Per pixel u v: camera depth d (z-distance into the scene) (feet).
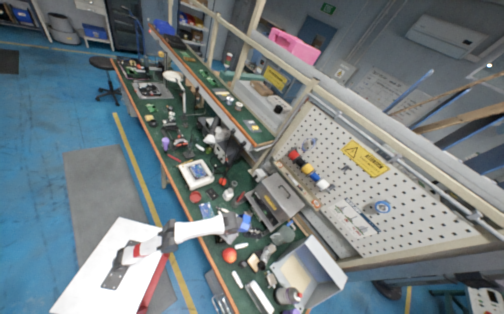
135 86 5.279
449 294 6.561
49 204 4.473
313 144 2.949
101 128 6.720
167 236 1.933
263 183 3.062
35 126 5.791
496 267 1.761
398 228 2.308
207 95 4.019
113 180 5.492
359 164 2.467
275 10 13.263
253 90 4.411
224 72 5.165
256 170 4.127
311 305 2.710
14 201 4.259
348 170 2.614
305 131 3.007
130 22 10.593
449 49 7.228
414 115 8.853
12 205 4.193
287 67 2.965
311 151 3.020
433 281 4.978
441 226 1.972
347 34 10.158
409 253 2.291
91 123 6.710
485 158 2.039
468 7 6.871
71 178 5.084
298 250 3.305
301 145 3.148
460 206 1.774
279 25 13.337
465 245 1.867
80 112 6.881
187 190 3.511
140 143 6.913
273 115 3.671
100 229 4.497
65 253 3.957
